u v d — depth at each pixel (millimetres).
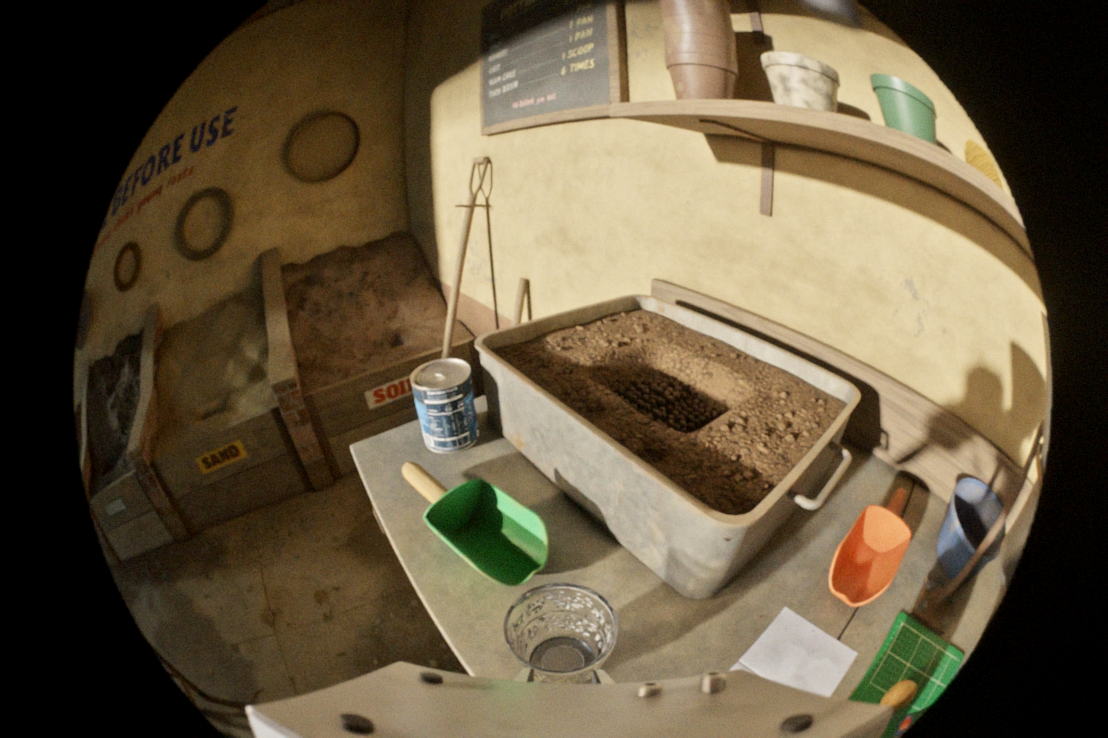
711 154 663
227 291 1674
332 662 897
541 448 543
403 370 1670
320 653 915
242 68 972
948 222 328
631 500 412
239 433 1274
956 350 388
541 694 76
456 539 460
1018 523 97
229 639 814
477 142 1329
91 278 667
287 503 1493
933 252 378
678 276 856
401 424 1766
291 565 1210
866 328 538
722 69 424
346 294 1878
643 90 709
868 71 302
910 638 248
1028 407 236
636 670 318
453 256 1817
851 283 537
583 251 1083
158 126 646
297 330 1692
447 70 1327
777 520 405
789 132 397
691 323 711
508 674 317
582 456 464
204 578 1010
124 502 824
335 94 1541
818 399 508
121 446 971
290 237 1817
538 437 540
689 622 361
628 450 394
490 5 893
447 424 582
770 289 681
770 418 474
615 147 849
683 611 374
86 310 705
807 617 336
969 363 368
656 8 548
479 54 1109
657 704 66
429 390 551
